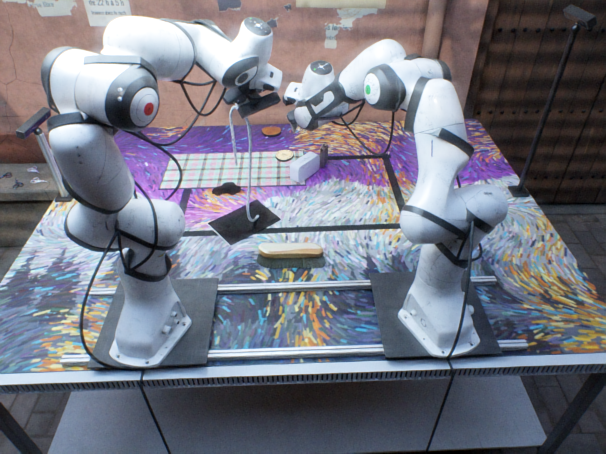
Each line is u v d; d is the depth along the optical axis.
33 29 2.232
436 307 1.145
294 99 1.523
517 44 2.366
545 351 1.186
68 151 0.783
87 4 2.158
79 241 1.004
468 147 0.991
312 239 1.532
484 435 1.635
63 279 1.405
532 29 2.319
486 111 2.602
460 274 1.116
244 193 1.738
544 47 2.375
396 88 1.018
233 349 1.203
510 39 2.350
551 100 1.477
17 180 2.554
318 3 2.157
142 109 0.774
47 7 2.168
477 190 1.026
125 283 1.094
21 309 1.316
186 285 1.344
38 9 2.173
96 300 1.338
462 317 0.973
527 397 1.744
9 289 1.376
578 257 2.648
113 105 0.752
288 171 1.843
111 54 0.801
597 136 2.703
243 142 2.034
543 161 2.811
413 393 1.763
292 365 1.167
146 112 0.784
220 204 1.687
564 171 2.859
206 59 1.103
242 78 1.126
